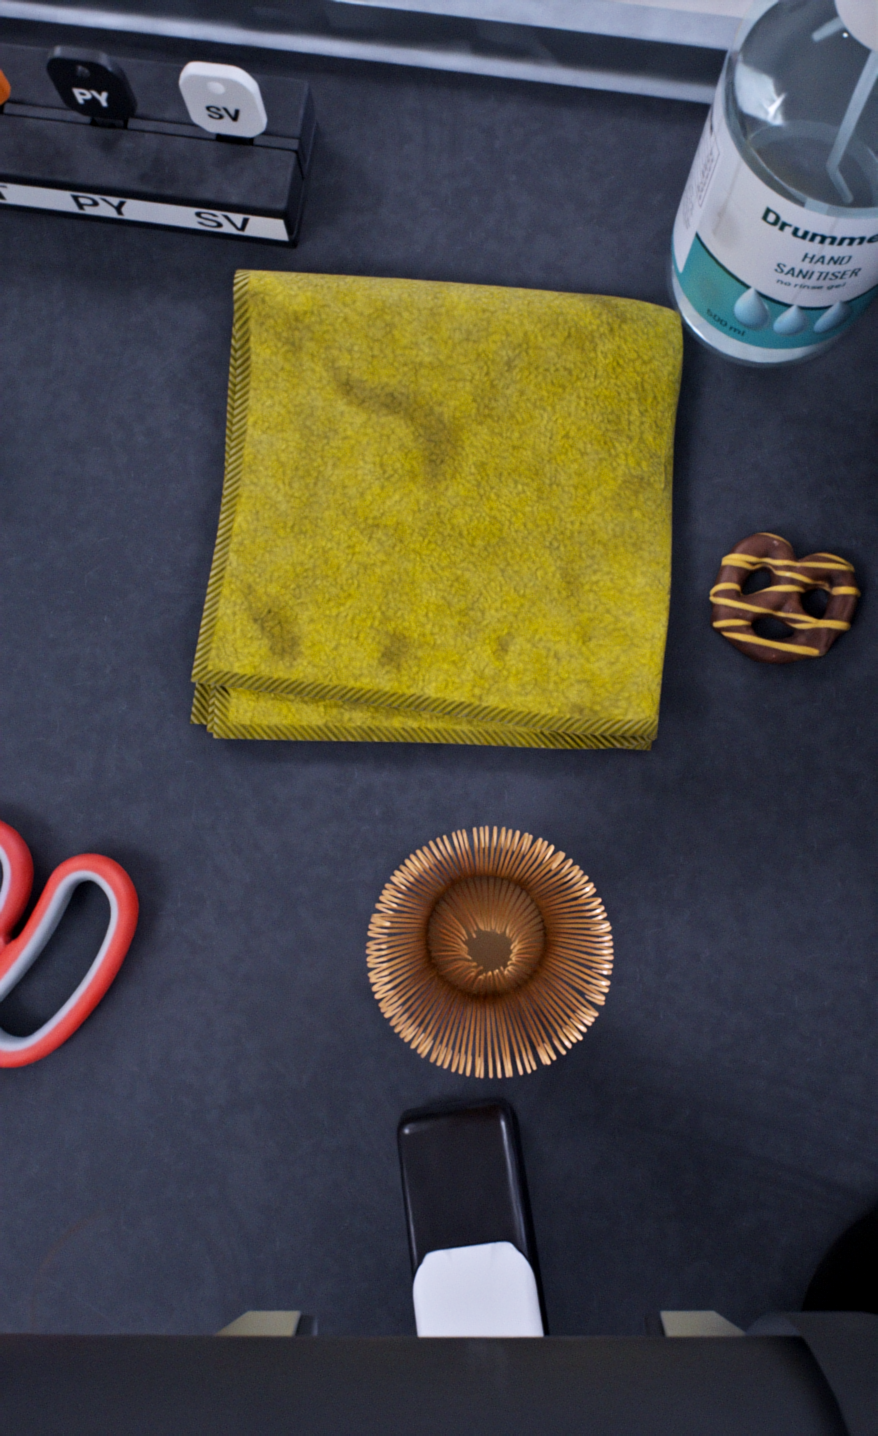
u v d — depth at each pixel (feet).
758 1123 1.242
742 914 1.265
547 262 1.349
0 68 1.301
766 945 1.261
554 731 1.264
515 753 1.290
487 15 1.317
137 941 1.280
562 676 1.260
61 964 1.279
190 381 1.346
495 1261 1.055
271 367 1.299
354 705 1.274
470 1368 0.194
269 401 1.302
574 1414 0.180
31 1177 1.256
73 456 1.340
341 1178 1.247
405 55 1.387
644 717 1.224
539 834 1.280
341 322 1.271
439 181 1.363
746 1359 0.197
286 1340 0.212
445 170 1.364
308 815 1.289
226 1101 1.259
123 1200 1.251
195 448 1.337
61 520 1.332
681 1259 1.229
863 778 1.277
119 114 1.266
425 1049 0.962
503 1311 1.040
